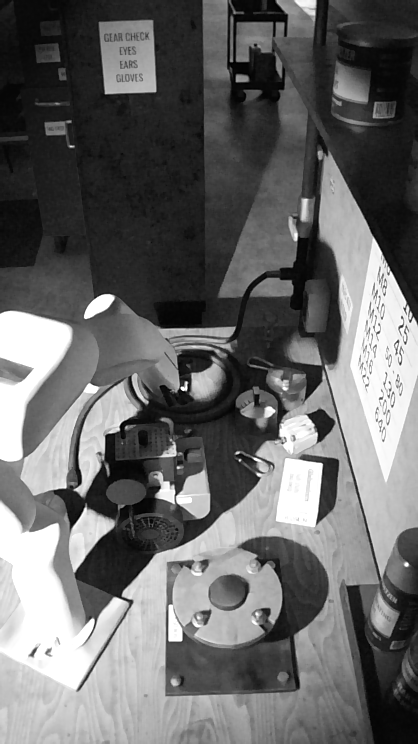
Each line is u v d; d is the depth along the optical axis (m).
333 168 1.353
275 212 4.274
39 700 1.020
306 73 1.068
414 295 0.532
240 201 4.411
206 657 1.065
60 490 1.368
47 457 1.442
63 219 3.678
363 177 0.720
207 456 1.437
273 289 3.543
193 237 2.959
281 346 1.739
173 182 2.782
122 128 2.621
